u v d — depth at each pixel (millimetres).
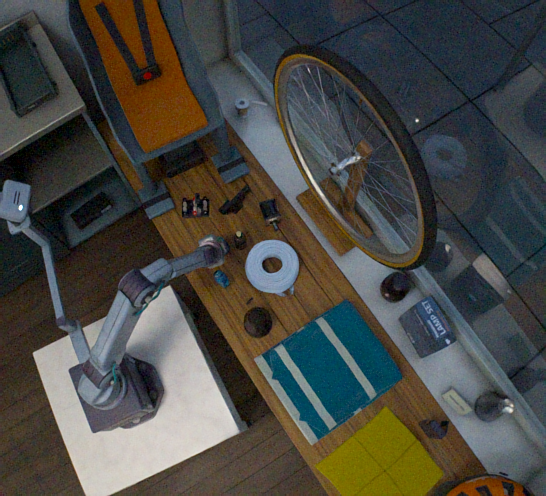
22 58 1491
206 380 1470
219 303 1495
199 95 1493
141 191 1610
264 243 1508
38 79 1451
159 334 1525
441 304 1420
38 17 1558
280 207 1612
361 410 1367
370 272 1523
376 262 1535
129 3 1228
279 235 1575
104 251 2159
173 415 1431
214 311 1486
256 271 1471
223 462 1819
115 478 1360
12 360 1976
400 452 1315
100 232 2194
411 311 1323
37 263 1992
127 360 1334
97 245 2170
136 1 1230
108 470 1369
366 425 1346
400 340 1441
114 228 2200
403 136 921
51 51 1511
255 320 1368
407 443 1323
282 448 1836
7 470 1800
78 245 2172
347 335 1434
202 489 1781
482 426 1337
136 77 1409
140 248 2160
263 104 1740
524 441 1313
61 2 1566
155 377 1431
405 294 1415
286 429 1352
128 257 2145
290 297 1498
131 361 1356
